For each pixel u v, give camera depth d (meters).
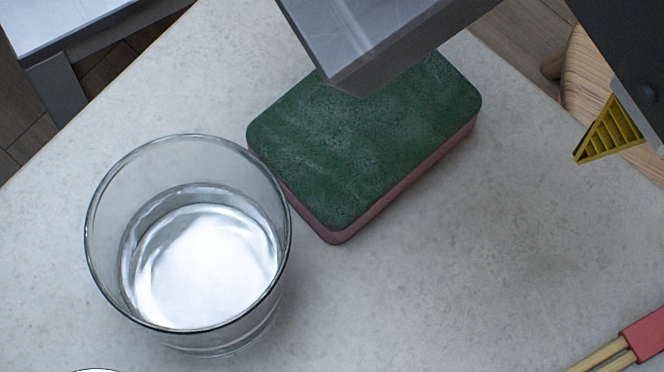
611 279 0.533
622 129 0.348
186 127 0.552
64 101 0.739
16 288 0.526
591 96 0.875
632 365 0.521
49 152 0.547
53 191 0.541
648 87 0.295
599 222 0.541
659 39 0.278
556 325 0.526
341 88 0.250
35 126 1.335
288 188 0.516
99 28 0.680
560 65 1.291
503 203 0.543
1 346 0.518
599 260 0.536
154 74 0.560
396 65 0.256
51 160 0.545
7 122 1.335
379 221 0.539
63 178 0.543
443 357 0.521
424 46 0.255
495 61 0.565
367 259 0.534
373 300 0.528
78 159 0.546
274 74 0.561
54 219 0.537
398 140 0.518
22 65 0.670
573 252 0.537
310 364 0.518
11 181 0.542
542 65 1.357
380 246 0.536
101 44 0.701
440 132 0.519
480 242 0.537
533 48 1.377
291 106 0.522
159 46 0.564
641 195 0.546
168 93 0.557
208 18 0.569
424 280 0.531
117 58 1.363
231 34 0.567
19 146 1.327
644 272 0.535
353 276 0.531
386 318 0.526
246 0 0.573
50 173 0.543
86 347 0.519
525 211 0.542
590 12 0.305
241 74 0.561
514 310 0.528
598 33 0.307
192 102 0.556
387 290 0.530
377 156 0.515
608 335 0.525
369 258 0.534
